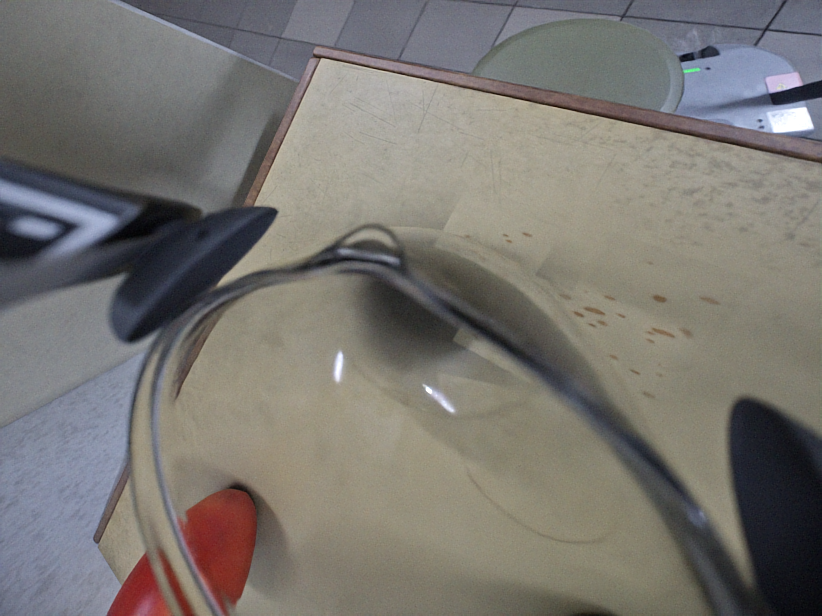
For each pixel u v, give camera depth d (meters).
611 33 0.342
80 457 0.245
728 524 0.087
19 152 0.174
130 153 0.227
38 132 0.177
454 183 0.123
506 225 0.114
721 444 0.088
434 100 0.128
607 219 0.102
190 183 0.288
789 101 0.481
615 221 0.101
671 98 0.320
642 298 0.097
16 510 0.209
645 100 0.327
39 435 0.251
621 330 0.099
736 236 0.089
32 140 0.176
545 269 0.108
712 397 0.090
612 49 0.341
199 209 0.064
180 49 0.221
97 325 0.278
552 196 0.109
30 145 0.177
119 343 0.311
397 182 0.132
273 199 0.159
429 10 0.925
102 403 0.287
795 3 0.616
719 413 0.089
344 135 0.144
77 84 0.181
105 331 0.289
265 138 0.347
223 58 0.254
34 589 0.182
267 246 0.159
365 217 0.137
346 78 0.145
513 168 0.114
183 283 0.063
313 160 0.150
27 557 0.192
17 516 0.207
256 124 0.324
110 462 0.248
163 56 0.214
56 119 0.181
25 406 0.256
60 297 0.236
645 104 0.327
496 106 0.118
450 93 0.125
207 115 0.268
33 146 0.178
